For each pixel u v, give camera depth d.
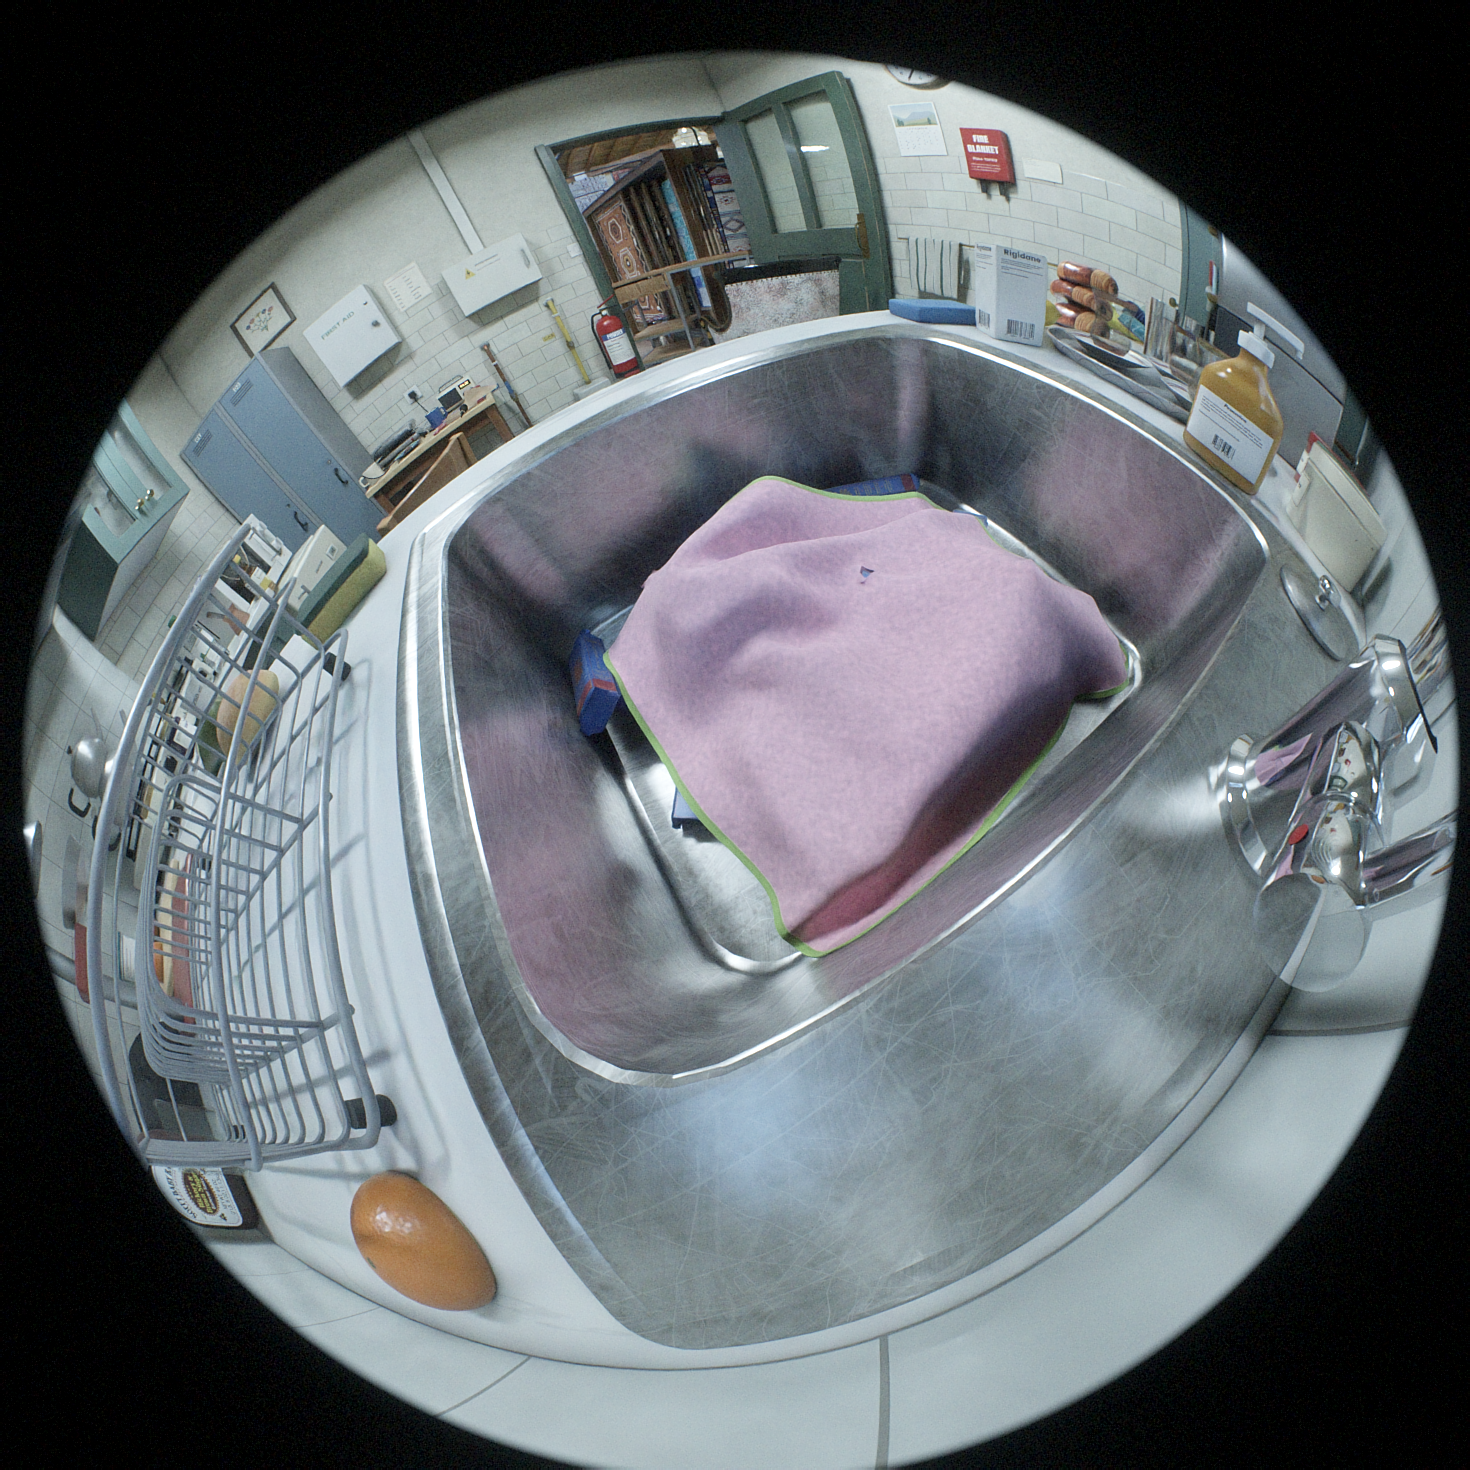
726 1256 0.066
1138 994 0.071
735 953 0.261
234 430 0.512
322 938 0.134
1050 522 0.290
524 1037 0.101
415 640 0.190
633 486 0.306
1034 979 0.081
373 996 0.117
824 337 0.268
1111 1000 0.073
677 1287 0.061
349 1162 0.086
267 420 0.627
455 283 0.816
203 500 0.577
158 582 0.405
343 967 0.125
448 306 0.953
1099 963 0.078
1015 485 0.299
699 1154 0.081
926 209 0.568
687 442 0.294
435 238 0.541
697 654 0.281
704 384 0.257
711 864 0.287
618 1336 0.051
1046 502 0.280
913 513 0.296
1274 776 0.058
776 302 1.065
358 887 0.139
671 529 0.355
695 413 0.276
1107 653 0.238
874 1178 0.070
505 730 0.196
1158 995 0.068
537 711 0.248
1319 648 0.075
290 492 0.978
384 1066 0.105
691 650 0.280
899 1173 0.070
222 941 0.132
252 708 0.204
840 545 0.286
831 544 0.283
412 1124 0.094
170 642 0.055
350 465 1.139
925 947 0.094
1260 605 0.094
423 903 0.123
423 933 0.119
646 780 0.323
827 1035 0.088
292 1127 0.094
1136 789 0.090
